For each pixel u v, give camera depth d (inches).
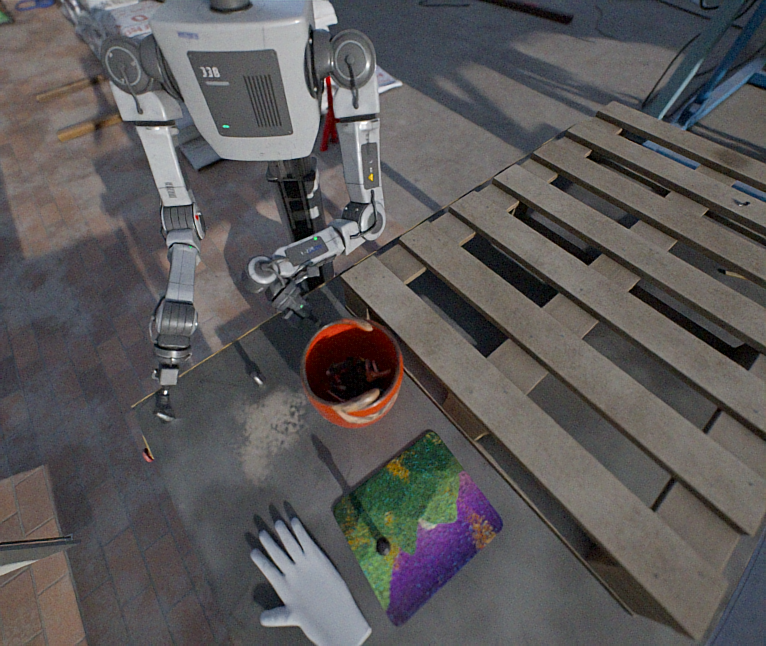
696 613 18.04
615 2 169.70
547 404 29.73
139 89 26.84
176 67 25.89
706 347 26.27
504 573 23.52
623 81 126.99
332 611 22.38
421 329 27.46
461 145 106.69
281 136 30.05
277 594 23.08
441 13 165.11
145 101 27.49
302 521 25.32
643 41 145.21
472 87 126.13
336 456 27.70
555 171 39.02
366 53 25.54
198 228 33.24
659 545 19.64
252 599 22.96
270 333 33.90
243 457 27.76
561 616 22.29
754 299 35.26
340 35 25.27
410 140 108.52
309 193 44.73
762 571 35.19
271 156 31.60
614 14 161.49
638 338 26.76
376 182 31.80
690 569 19.03
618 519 20.34
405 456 27.53
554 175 38.86
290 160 40.75
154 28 23.94
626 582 20.17
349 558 24.09
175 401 30.33
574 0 171.93
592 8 165.89
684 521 20.91
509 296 29.06
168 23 23.46
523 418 23.59
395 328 27.54
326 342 28.03
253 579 23.53
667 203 34.97
